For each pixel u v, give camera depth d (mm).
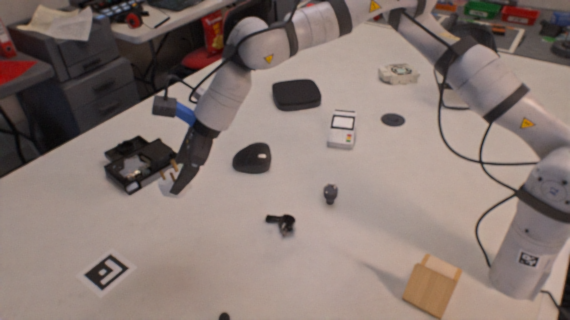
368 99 1455
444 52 739
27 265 917
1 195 1100
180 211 1040
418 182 1107
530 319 793
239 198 1072
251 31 693
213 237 970
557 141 703
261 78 1596
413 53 1746
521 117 707
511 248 780
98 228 1000
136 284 873
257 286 863
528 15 2242
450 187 1089
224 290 857
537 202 692
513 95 692
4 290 868
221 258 922
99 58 2156
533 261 755
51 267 912
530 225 725
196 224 1004
